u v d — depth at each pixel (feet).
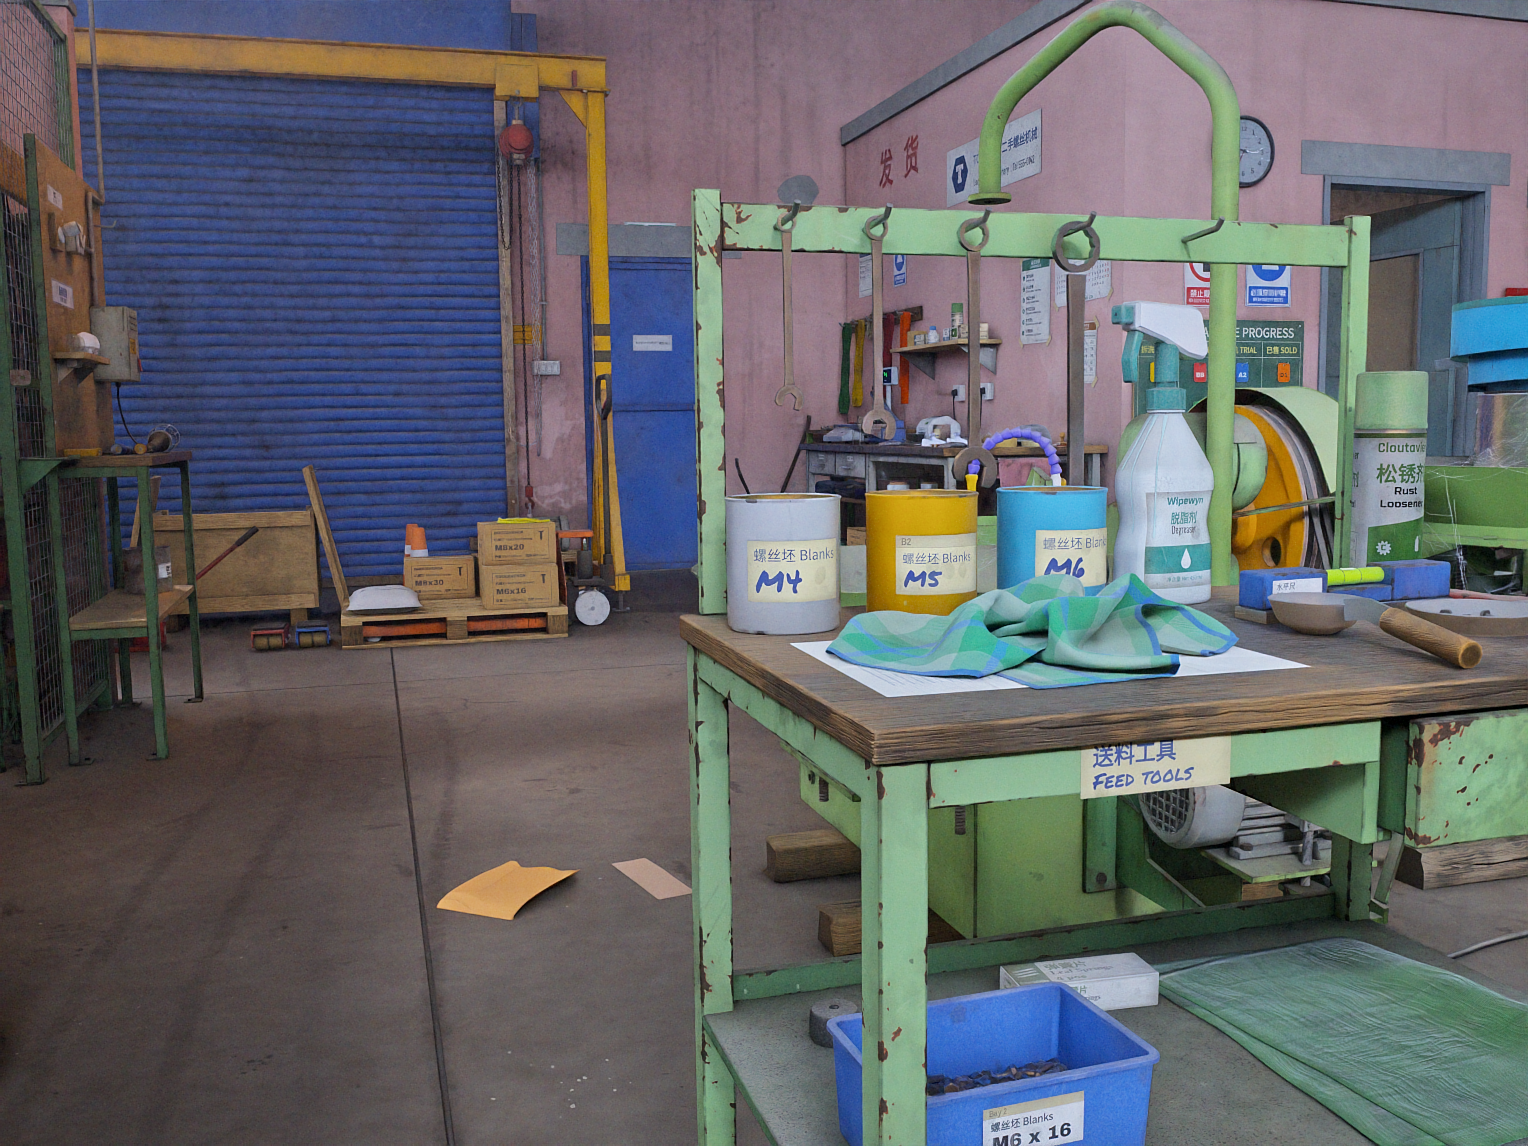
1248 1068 3.487
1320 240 4.269
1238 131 7.161
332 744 13.601
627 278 28.526
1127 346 3.812
